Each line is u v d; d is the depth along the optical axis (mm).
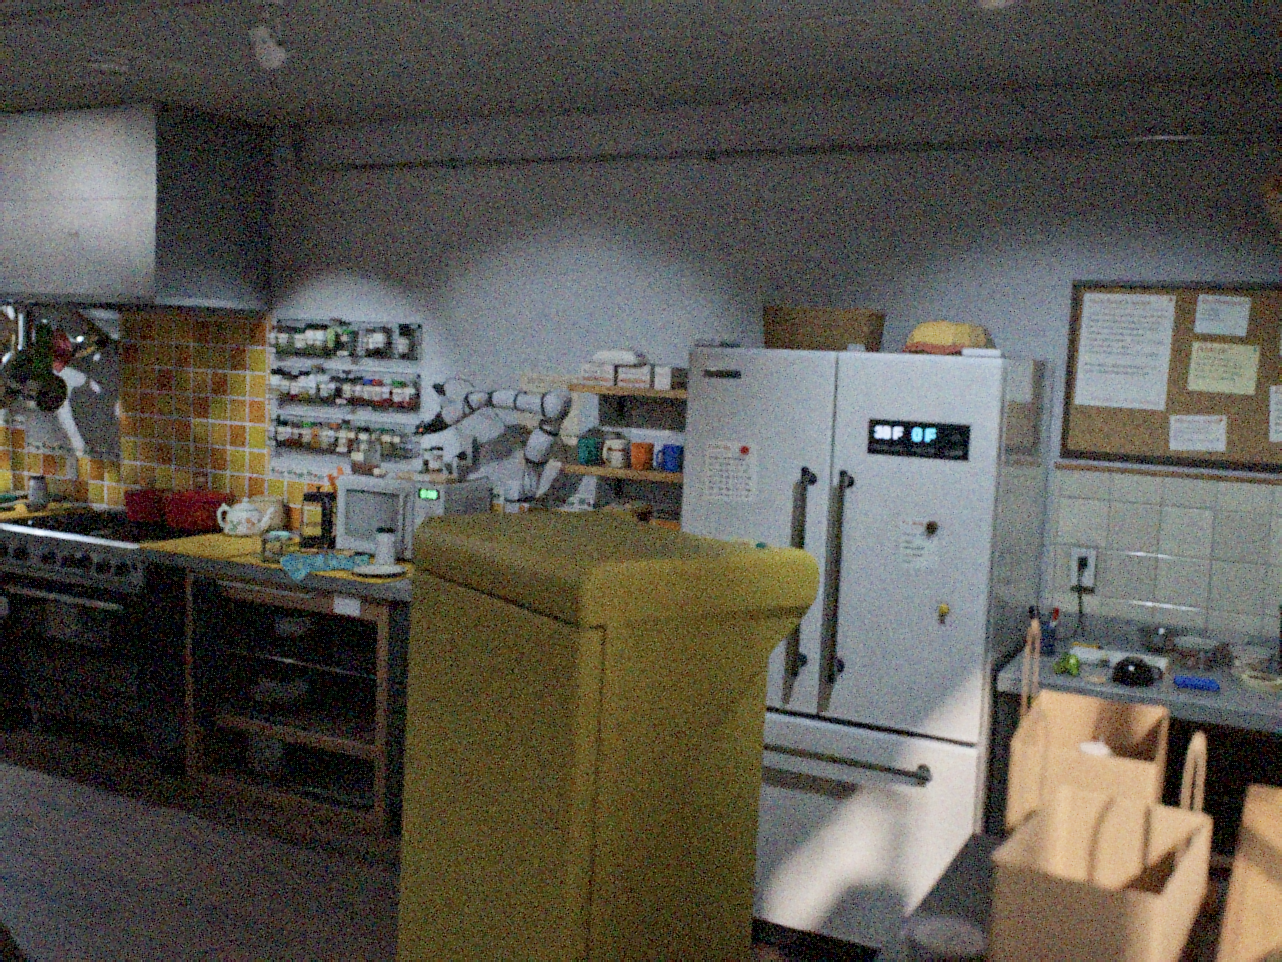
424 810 3322
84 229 5110
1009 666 3614
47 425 6215
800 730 3698
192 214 5086
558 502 4904
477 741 3096
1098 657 3658
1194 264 3834
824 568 3638
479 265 5003
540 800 2870
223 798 4903
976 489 3416
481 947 3091
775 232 4434
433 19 3467
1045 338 4047
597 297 4774
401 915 3436
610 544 3026
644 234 4665
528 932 2917
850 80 4039
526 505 4973
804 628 3670
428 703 3298
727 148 4493
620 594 2775
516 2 3258
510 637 2967
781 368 3644
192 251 5102
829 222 4343
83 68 4327
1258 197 3743
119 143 4988
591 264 4775
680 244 4602
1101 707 2141
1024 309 4070
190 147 5050
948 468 3446
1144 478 3935
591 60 3897
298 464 5502
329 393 5295
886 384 3508
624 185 4688
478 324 5025
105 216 5051
